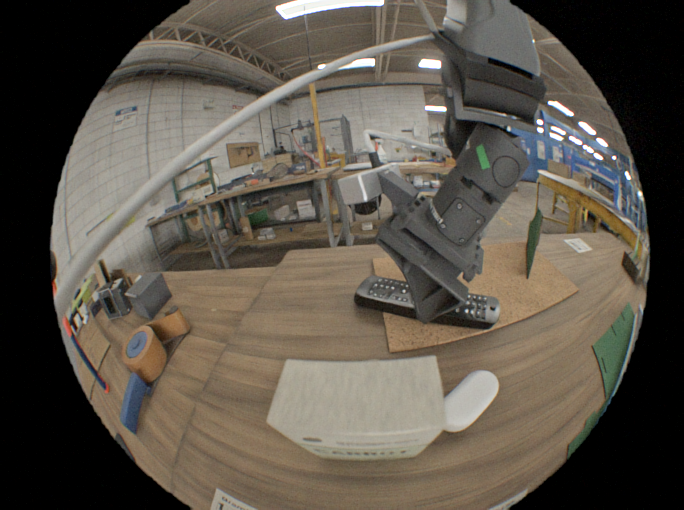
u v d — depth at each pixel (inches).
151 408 5.31
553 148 192.56
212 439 4.44
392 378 3.40
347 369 3.72
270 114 250.66
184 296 16.96
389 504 2.42
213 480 2.34
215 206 113.88
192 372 9.10
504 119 4.10
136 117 51.82
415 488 2.90
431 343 8.38
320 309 11.73
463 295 6.83
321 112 314.46
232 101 160.28
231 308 14.96
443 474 3.14
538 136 195.86
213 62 105.40
